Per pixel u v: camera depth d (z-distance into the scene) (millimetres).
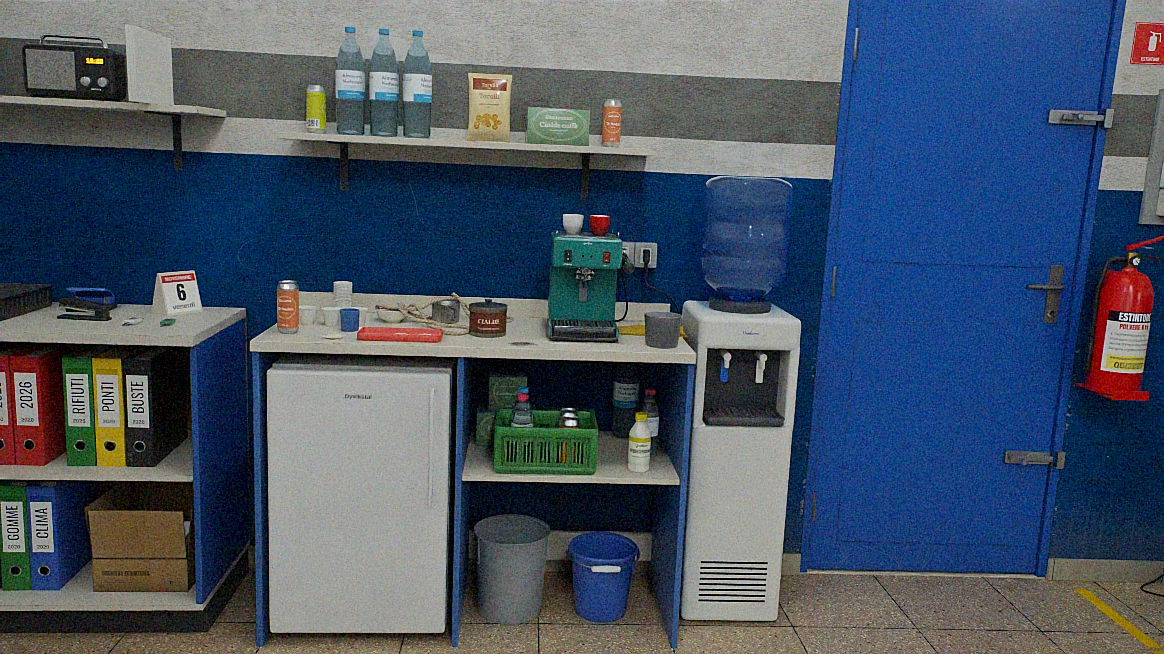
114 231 2959
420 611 2691
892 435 3251
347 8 2884
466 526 2982
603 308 2788
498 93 2832
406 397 2578
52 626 2716
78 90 2727
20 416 2652
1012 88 3065
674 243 3075
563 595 3065
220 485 2810
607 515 3228
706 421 2786
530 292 3074
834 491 3278
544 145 2777
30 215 2935
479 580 2884
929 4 3004
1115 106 3085
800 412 3205
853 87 3035
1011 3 3019
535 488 3194
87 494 2909
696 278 3100
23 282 2970
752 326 2749
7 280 2966
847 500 3284
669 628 2795
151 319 2743
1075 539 3350
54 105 2638
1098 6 3038
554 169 3008
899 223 3121
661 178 3034
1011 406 3259
